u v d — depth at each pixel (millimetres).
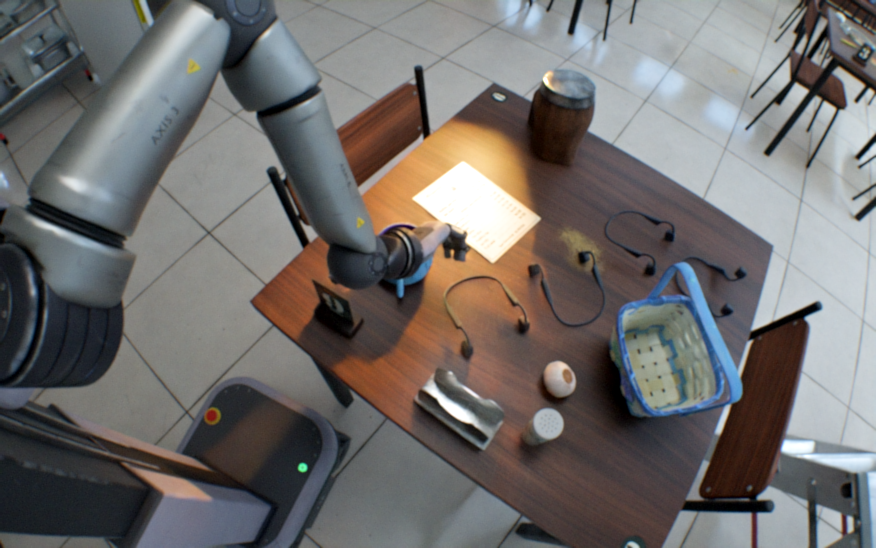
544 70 2387
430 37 2496
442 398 696
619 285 823
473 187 921
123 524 474
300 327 748
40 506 328
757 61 2766
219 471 1049
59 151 244
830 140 2368
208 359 1457
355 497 1269
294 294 779
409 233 557
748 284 842
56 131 2023
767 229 1905
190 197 1810
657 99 2342
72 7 1544
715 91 2462
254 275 1635
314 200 434
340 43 2430
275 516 1012
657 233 893
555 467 652
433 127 2082
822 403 1461
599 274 798
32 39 1965
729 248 887
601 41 2619
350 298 781
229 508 766
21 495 302
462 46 2461
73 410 1308
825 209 2021
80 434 535
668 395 710
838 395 1478
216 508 711
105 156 252
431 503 1273
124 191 267
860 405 1453
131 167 267
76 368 254
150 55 268
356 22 2561
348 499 1264
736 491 619
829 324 1651
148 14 1678
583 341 762
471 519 1253
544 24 2669
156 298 1559
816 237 1909
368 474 1307
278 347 1499
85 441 515
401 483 1299
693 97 2396
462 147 982
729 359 506
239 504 810
